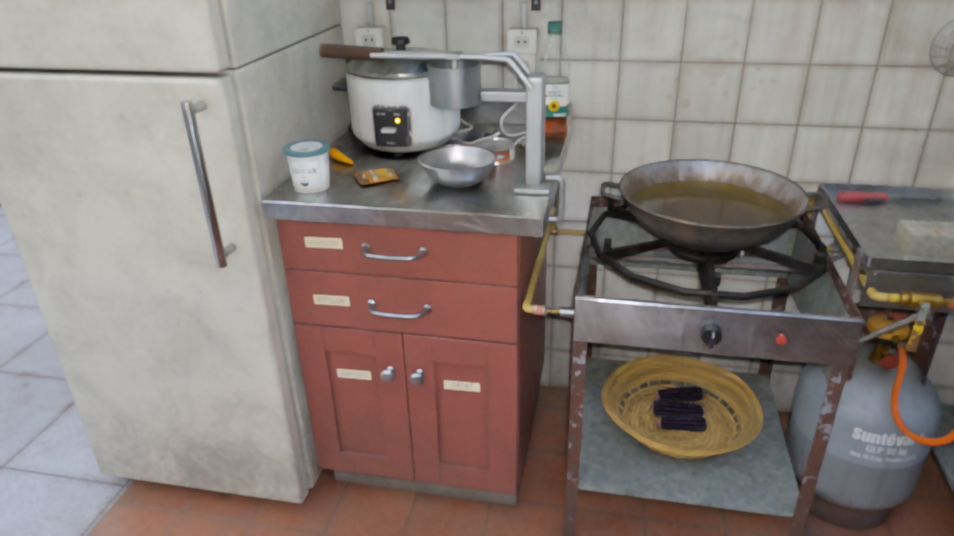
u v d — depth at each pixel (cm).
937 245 135.0
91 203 147.9
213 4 124.8
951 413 182.0
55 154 143.8
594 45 175.2
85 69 133.8
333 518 181.0
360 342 160.4
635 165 187.4
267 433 169.8
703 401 190.6
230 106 132.7
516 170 155.6
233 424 170.7
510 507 182.9
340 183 150.8
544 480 191.1
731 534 173.7
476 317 150.7
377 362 162.1
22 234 155.8
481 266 144.5
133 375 169.8
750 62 169.7
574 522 170.6
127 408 175.8
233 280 149.8
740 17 165.5
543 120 138.6
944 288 131.6
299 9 157.5
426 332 155.3
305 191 145.4
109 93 134.6
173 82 130.8
